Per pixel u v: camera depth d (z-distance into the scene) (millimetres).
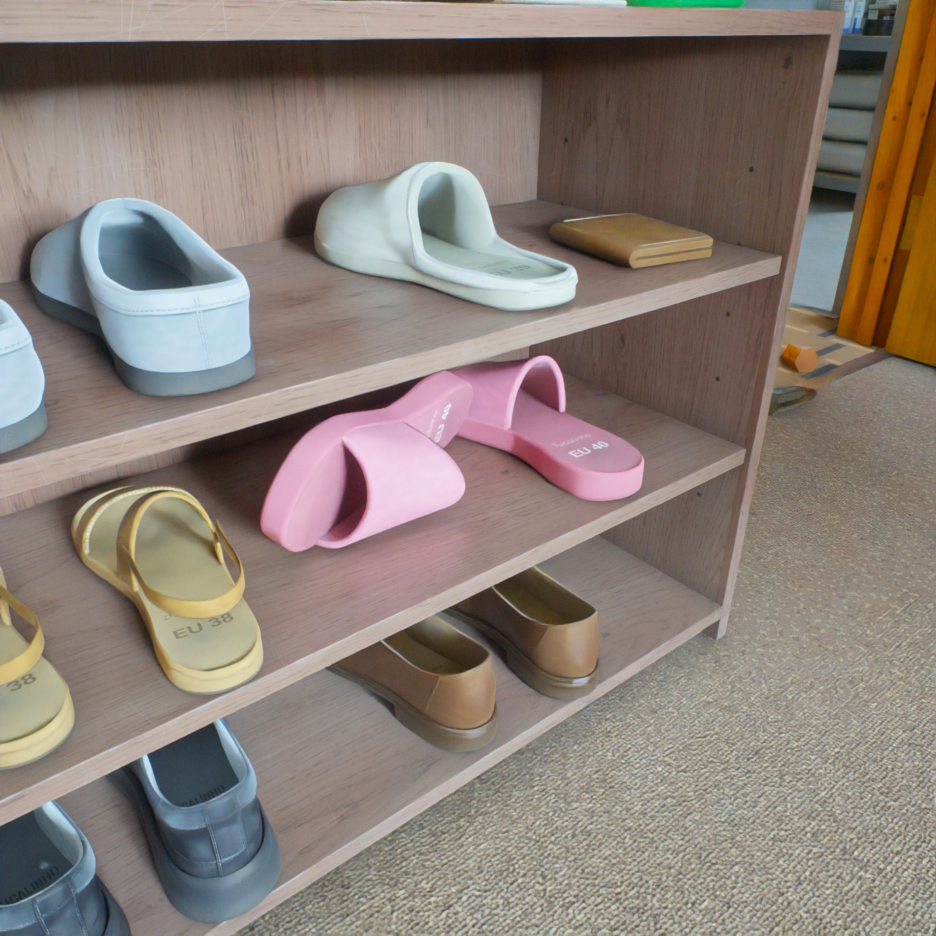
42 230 638
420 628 802
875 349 1744
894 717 831
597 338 933
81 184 644
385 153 800
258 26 379
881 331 1742
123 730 493
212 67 672
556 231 751
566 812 727
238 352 455
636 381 907
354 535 638
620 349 911
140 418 429
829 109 3013
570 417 818
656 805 735
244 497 728
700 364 836
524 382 874
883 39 2742
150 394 448
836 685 869
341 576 629
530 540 675
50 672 504
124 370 458
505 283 580
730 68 722
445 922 638
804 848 699
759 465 1290
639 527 968
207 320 437
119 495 617
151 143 665
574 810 729
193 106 674
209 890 573
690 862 686
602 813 727
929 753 791
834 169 3039
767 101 706
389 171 810
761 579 1030
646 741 799
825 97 677
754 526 1137
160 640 531
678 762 777
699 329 825
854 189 2952
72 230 518
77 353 508
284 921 637
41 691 492
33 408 396
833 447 1347
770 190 727
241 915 587
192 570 606
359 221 649
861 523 1147
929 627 954
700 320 821
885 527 1139
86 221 492
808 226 2745
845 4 2978
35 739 461
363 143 781
